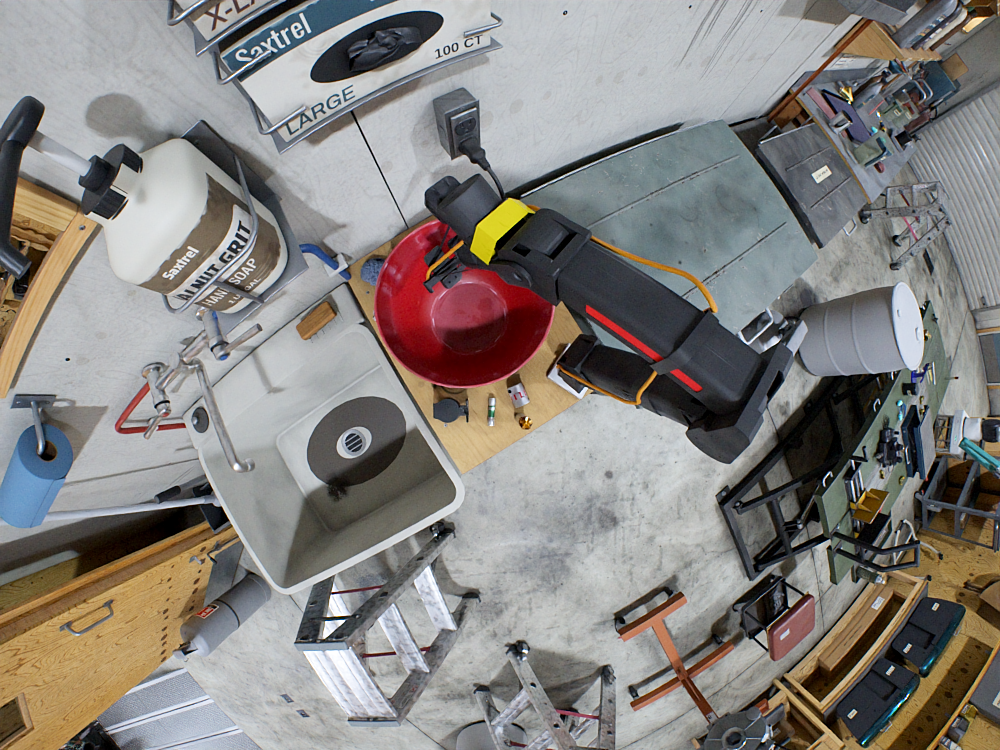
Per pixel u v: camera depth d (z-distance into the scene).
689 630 1.468
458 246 0.376
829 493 0.977
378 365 0.979
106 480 0.562
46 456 0.239
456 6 0.186
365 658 1.056
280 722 1.364
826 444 1.542
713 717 0.919
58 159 0.077
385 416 0.975
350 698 0.714
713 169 0.662
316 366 0.717
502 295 0.628
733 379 0.211
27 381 0.193
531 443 1.518
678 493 1.514
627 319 0.243
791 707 1.235
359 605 1.455
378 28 0.177
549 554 1.489
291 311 0.651
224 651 1.397
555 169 0.736
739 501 1.449
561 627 1.466
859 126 0.701
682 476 1.519
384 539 0.656
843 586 1.483
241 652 1.404
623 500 1.509
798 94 0.659
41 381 0.218
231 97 0.197
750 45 0.432
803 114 0.774
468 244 0.335
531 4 0.259
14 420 0.193
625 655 1.456
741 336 0.645
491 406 0.615
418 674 0.932
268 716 1.364
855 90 0.748
